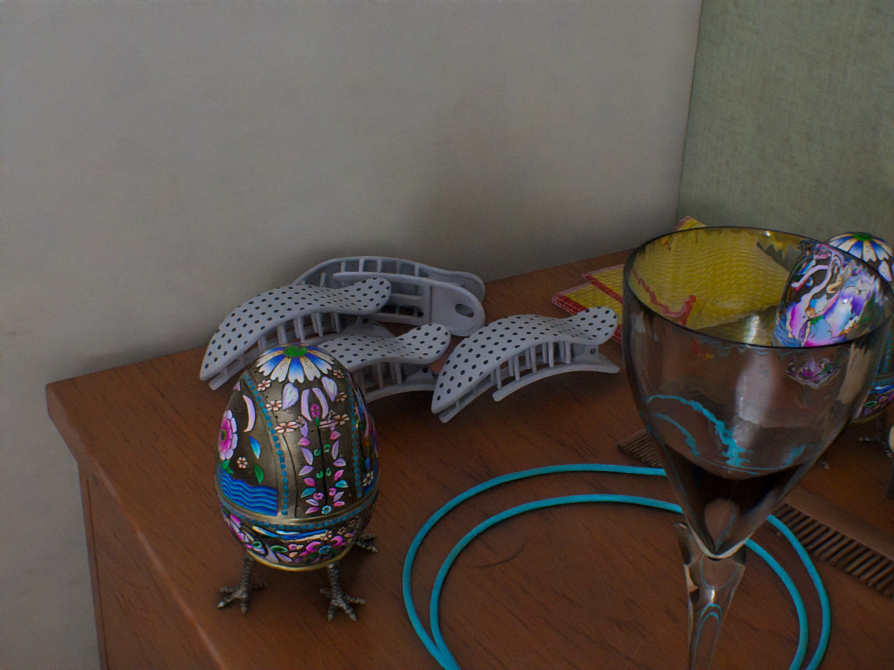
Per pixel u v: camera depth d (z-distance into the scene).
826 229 0.884
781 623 0.635
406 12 0.830
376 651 0.610
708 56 0.946
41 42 0.732
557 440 0.759
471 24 0.856
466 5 0.849
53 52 0.737
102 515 0.790
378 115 0.852
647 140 0.967
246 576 0.632
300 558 0.613
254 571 0.655
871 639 0.628
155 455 0.733
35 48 0.732
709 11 0.935
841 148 0.858
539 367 0.825
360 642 0.615
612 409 0.788
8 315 0.789
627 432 0.768
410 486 0.717
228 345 0.779
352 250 0.885
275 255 0.859
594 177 0.958
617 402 0.794
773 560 0.669
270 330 0.777
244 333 0.777
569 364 0.785
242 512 0.604
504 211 0.932
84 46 0.744
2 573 0.862
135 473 0.719
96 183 0.781
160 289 0.830
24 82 0.737
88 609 0.906
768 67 0.898
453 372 0.763
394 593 0.644
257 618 0.626
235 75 0.794
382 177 0.873
